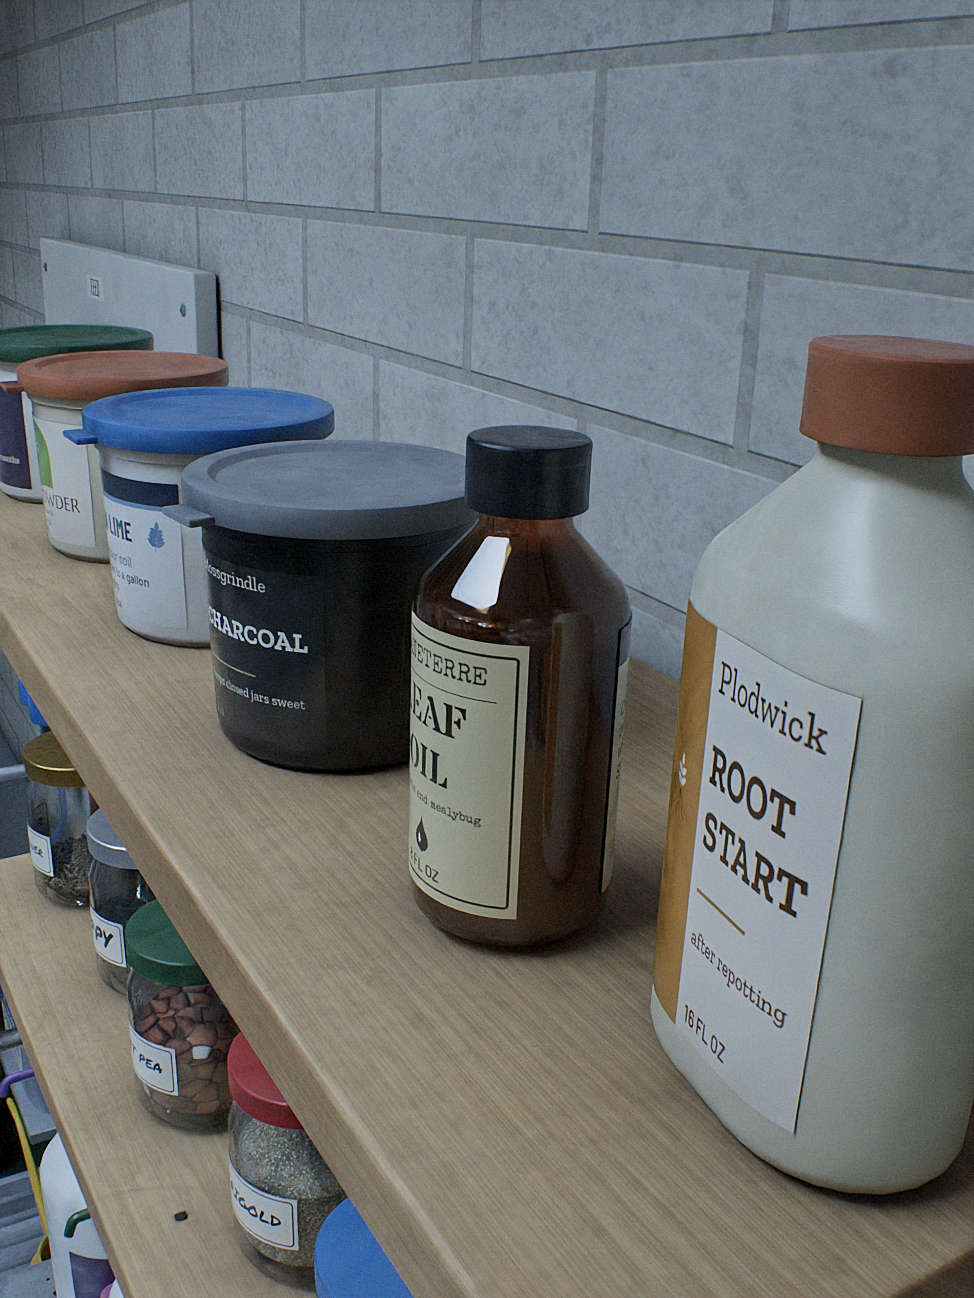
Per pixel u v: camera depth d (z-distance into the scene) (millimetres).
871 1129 257
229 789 439
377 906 373
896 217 413
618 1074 305
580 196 560
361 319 769
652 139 512
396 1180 271
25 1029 782
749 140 465
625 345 549
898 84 403
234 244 933
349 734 444
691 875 284
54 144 1356
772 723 248
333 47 746
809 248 449
